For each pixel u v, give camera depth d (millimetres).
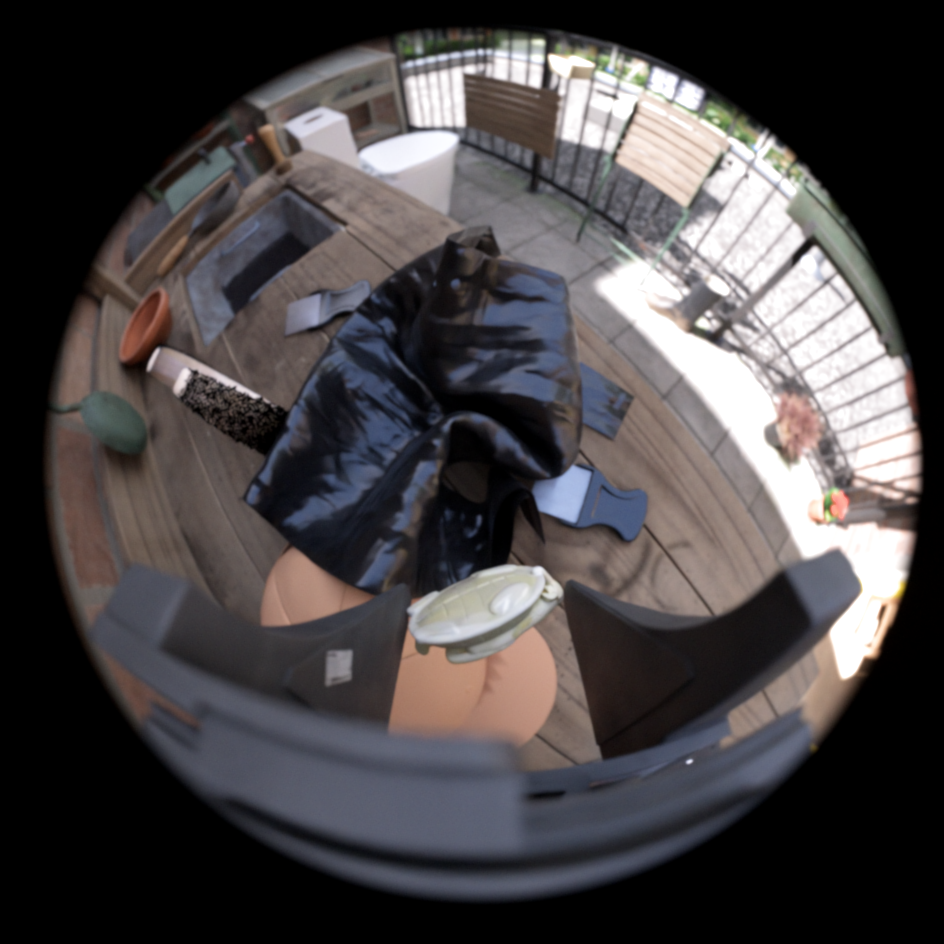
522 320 213
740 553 271
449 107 1723
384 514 183
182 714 139
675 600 266
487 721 238
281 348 313
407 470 192
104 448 197
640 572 272
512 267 203
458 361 218
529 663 252
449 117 1667
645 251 1360
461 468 289
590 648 101
